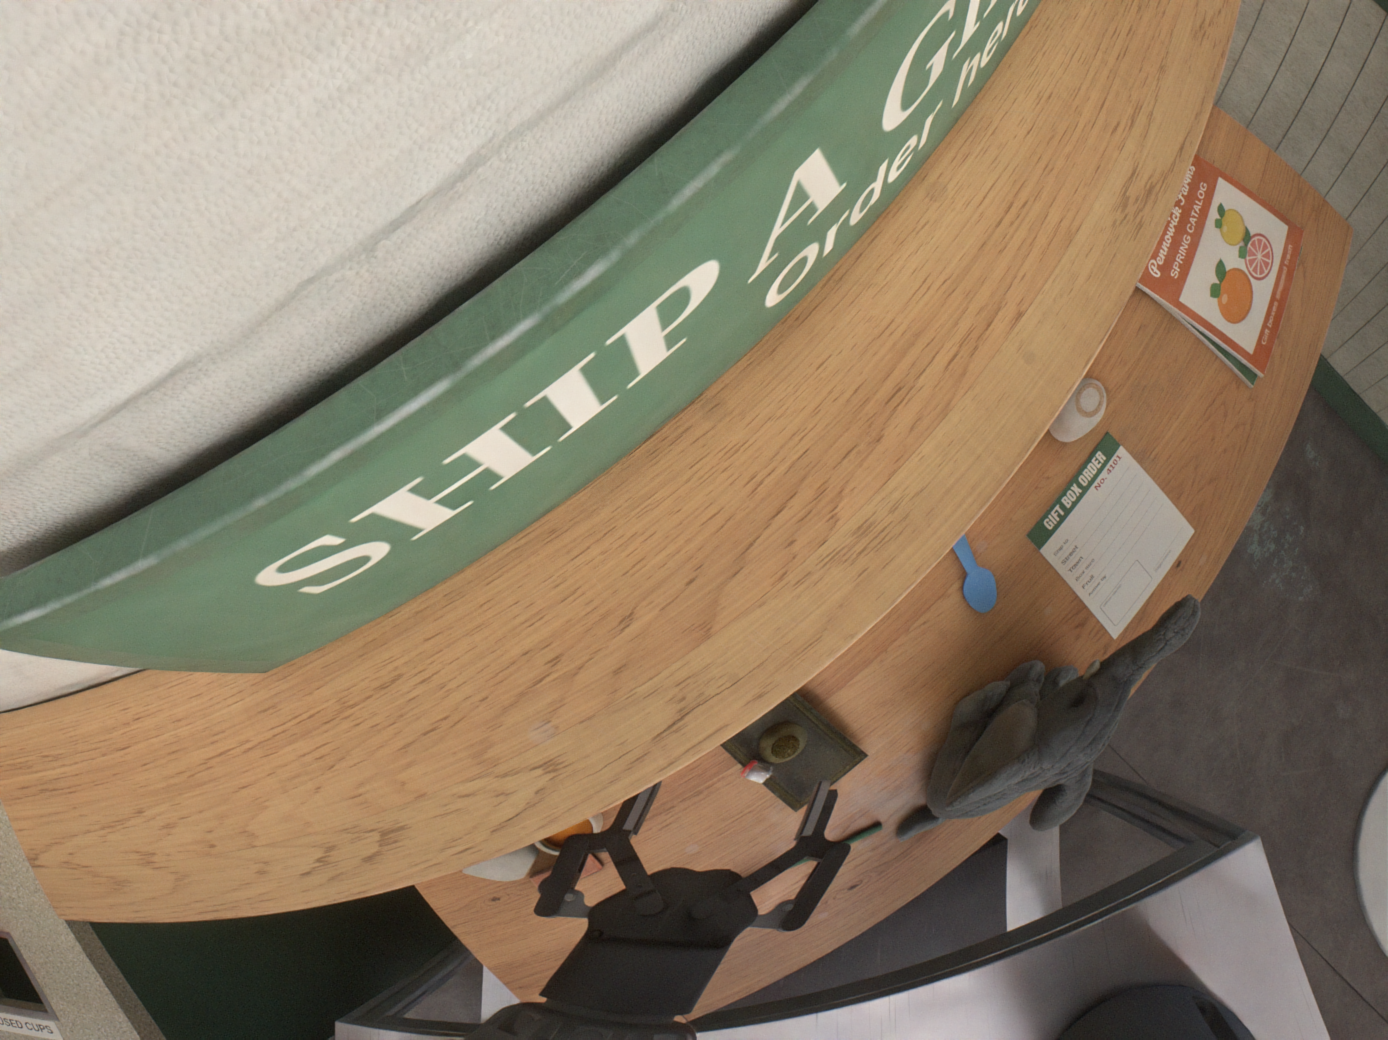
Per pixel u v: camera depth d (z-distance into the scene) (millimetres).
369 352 192
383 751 201
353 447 158
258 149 141
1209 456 242
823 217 242
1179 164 211
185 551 151
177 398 166
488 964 186
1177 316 380
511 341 164
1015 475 406
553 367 182
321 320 176
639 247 171
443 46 151
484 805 167
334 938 344
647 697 187
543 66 169
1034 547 338
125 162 129
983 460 192
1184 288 387
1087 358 191
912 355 244
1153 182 218
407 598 252
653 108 200
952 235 271
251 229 150
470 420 176
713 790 316
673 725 172
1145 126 238
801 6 219
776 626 188
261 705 232
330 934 352
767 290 248
